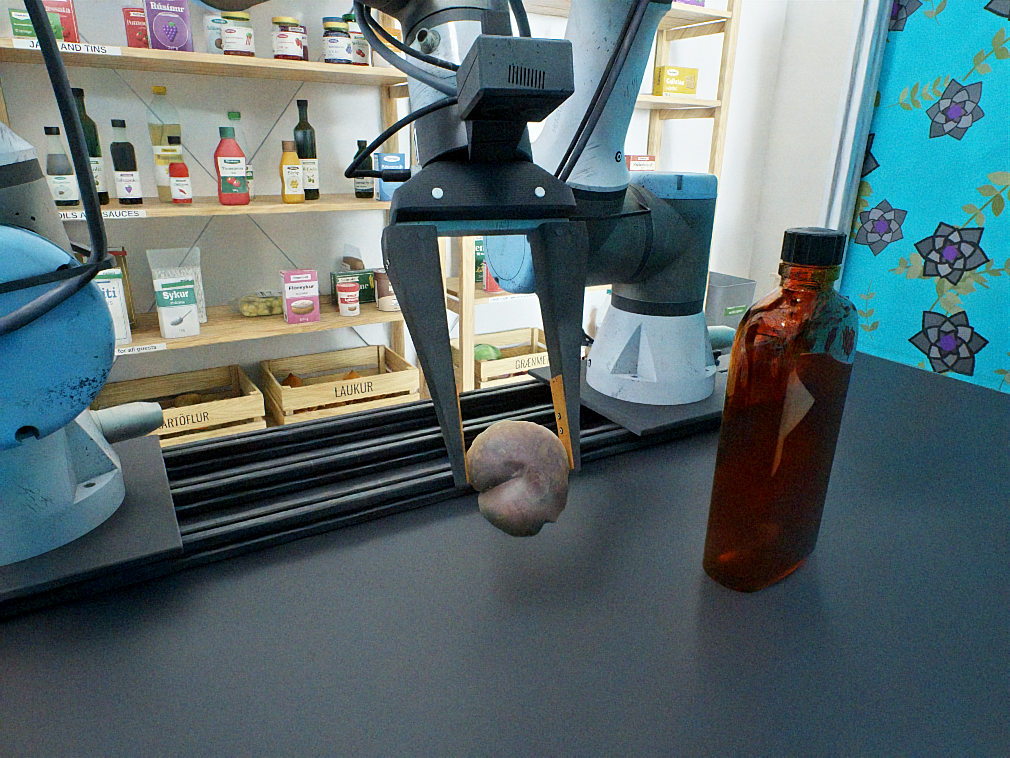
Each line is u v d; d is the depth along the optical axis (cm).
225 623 36.7
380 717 30.9
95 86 181.2
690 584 40.8
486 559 42.8
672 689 32.9
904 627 37.5
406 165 234.0
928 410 69.2
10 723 30.2
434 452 55.9
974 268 75.8
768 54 310.9
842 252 36.2
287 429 56.9
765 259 339.1
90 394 27.7
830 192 86.1
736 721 31.1
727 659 34.9
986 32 71.8
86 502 39.9
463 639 35.9
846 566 42.9
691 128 299.0
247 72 182.6
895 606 39.3
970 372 77.7
